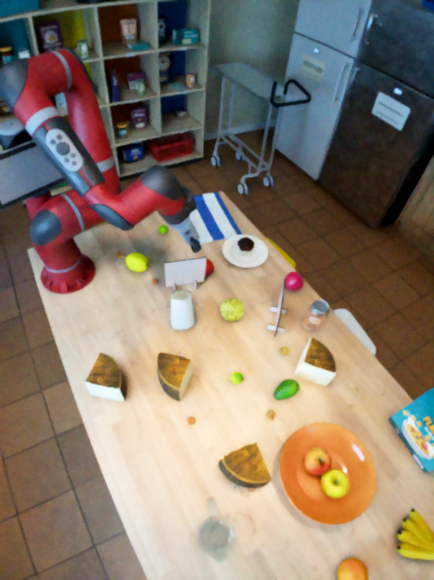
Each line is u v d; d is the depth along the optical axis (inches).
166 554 31.05
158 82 104.76
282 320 49.10
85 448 69.15
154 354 44.44
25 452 67.43
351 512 32.69
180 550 31.36
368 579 30.21
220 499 34.55
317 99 115.66
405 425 38.05
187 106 129.62
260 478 32.57
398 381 83.27
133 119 117.67
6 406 72.97
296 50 114.16
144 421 39.08
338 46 99.18
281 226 116.59
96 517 61.37
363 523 33.59
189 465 36.47
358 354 46.42
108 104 102.11
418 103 85.60
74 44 96.55
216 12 110.45
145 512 33.28
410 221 110.17
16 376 77.53
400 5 76.86
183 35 99.70
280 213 120.93
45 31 85.00
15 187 36.39
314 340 42.77
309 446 37.85
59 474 65.52
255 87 102.78
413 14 75.26
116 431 38.14
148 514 33.19
